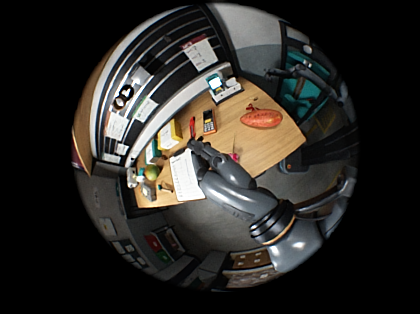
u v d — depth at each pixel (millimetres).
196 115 536
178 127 529
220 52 293
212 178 89
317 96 238
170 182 490
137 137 617
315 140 748
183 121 574
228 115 443
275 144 318
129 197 1003
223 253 737
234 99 456
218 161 94
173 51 204
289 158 746
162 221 1354
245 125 394
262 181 1022
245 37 202
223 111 462
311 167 717
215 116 474
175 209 1430
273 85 705
